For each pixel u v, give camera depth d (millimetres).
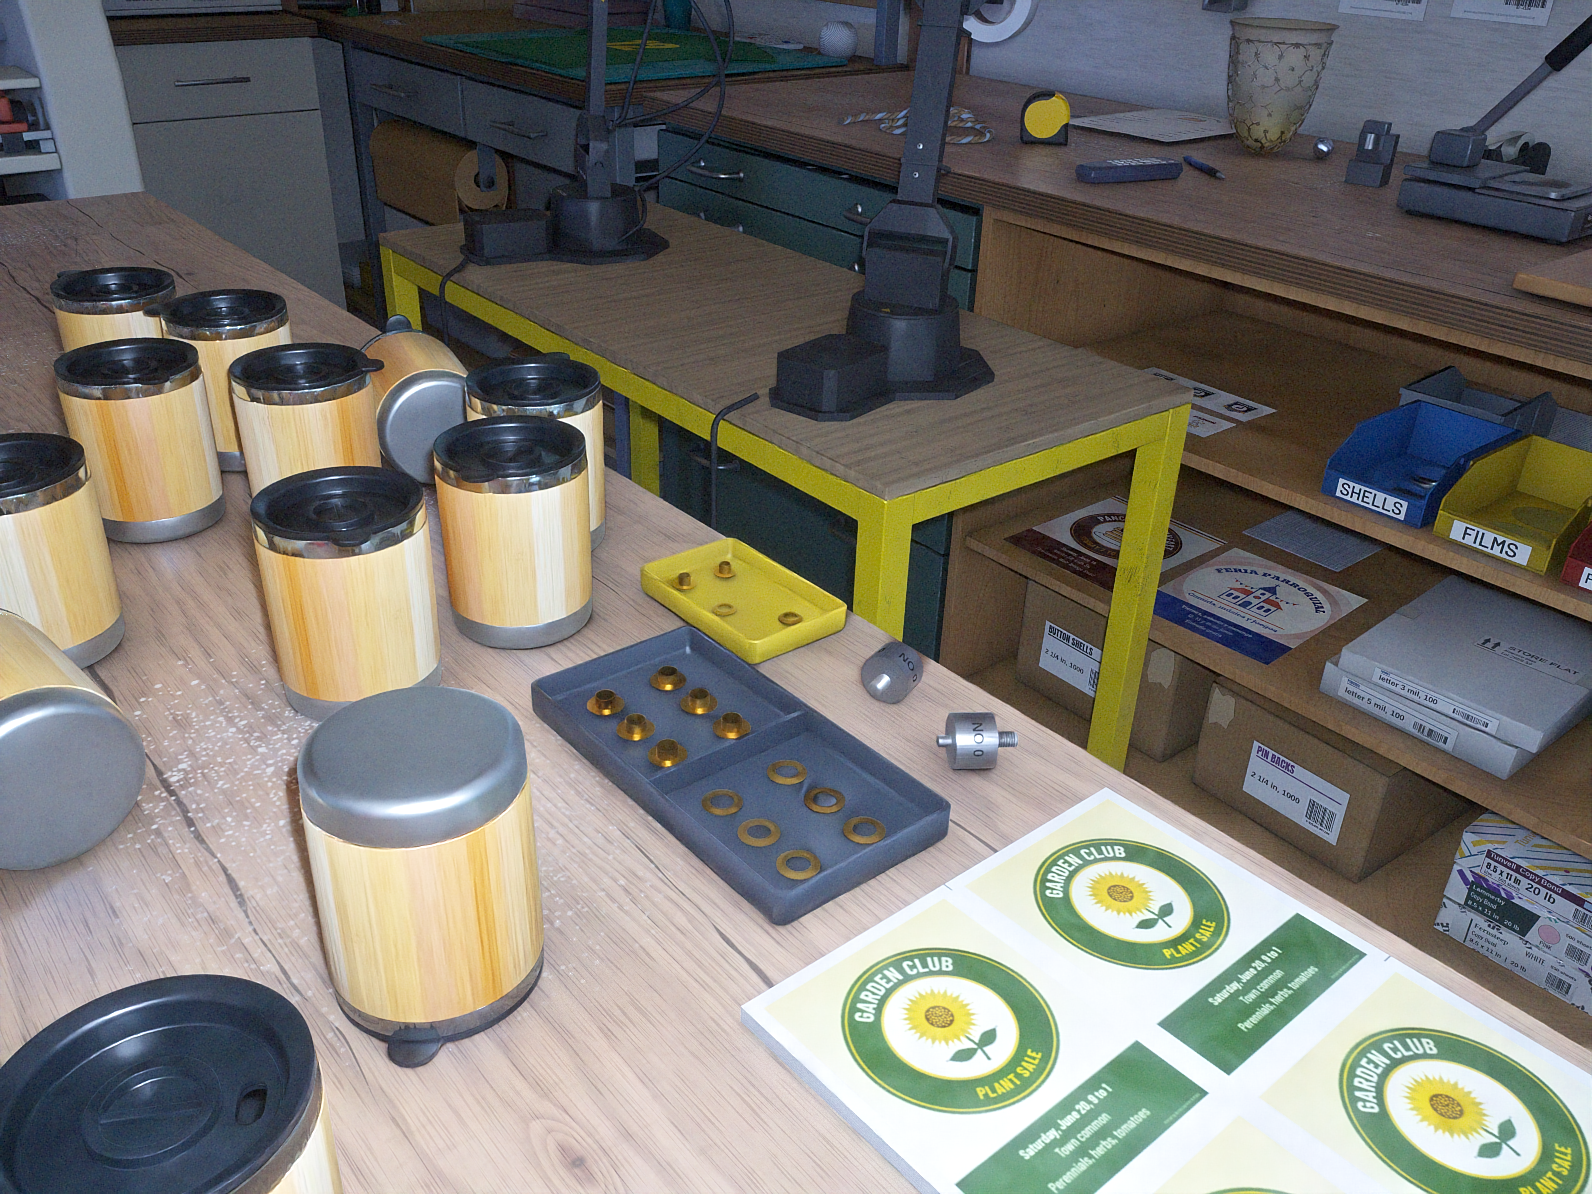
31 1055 338
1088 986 506
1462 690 1562
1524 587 1411
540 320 1703
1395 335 2047
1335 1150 444
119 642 715
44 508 642
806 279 1881
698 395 1467
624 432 2704
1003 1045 479
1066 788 627
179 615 742
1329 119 2150
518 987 492
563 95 2465
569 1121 453
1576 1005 1594
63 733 534
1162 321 2171
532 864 485
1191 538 2071
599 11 1835
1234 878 563
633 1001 502
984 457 1335
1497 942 1646
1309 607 1886
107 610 692
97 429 774
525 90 2639
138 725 648
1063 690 2125
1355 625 1845
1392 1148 445
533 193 4173
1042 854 573
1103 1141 444
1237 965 518
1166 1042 482
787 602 771
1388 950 539
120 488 792
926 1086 462
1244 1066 474
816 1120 457
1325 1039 486
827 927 540
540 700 653
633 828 591
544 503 681
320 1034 483
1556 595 1388
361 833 435
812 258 1983
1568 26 1851
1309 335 2147
